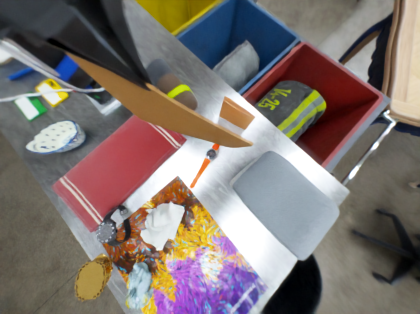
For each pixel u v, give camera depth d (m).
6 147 1.310
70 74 0.289
